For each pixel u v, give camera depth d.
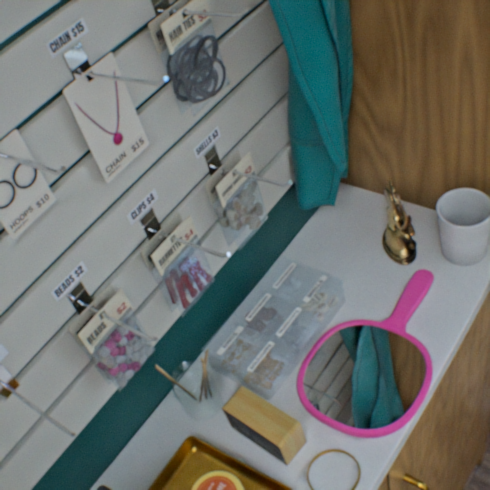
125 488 0.832
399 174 1.042
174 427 0.881
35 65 0.572
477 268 0.945
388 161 1.037
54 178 0.632
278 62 0.874
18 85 0.564
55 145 0.620
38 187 0.605
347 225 1.070
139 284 0.786
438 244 0.995
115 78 0.585
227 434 0.855
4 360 0.649
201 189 0.826
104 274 0.732
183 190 0.798
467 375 1.013
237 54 0.799
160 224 0.795
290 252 1.058
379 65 0.907
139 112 0.701
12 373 0.662
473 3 0.745
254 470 0.784
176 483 0.818
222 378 0.920
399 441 0.791
